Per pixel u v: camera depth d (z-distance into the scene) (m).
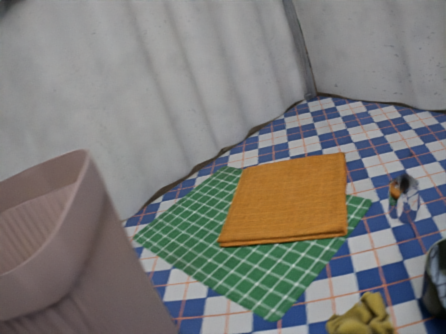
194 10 0.813
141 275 0.386
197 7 0.815
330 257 0.534
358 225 0.576
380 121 0.852
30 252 0.412
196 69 0.878
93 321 0.250
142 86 0.787
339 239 0.560
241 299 0.517
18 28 0.582
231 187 0.796
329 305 0.460
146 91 0.795
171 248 0.672
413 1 0.698
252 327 0.468
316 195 0.653
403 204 0.524
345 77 0.993
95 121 0.726
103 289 0.276
